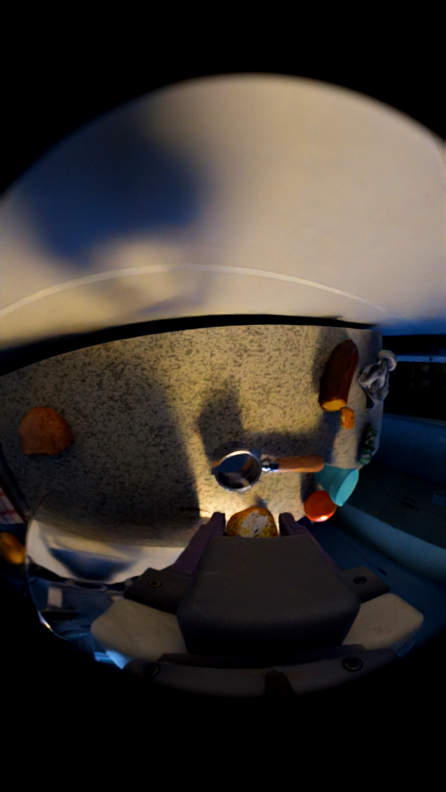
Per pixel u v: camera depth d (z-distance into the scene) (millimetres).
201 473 234
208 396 231
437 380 2763
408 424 1540
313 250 90
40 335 96
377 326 505
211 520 111
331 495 301
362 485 1647
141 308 148
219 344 231
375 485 1567
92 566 55
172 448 213
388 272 106
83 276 62
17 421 95
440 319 271
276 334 274
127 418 183
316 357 323
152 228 51
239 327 243
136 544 103
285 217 58
